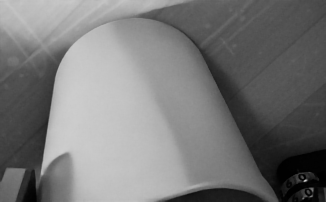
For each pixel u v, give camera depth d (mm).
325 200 210
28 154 302
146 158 204
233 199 260
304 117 308
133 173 201
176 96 226
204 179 190
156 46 253
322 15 286
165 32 265
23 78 285
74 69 257
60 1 271
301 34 289
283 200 306
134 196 192
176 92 228
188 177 191
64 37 278
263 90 300
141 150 207
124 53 251
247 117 305
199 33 284
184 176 192
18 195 207
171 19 280
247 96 300
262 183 196
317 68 297
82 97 239
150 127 214
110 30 266
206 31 284
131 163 204
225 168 194
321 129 312
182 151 202
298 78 299
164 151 204
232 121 229
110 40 261
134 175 200
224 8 280
